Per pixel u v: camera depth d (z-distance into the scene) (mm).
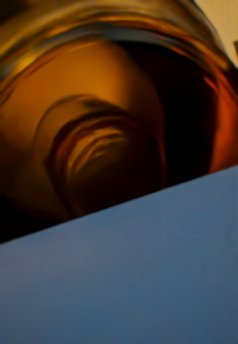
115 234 63
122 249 58
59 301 53
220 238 54
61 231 70
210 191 66
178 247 55
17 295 56
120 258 57
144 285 50
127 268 54
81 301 51
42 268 60
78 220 73
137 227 63
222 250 52
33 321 51
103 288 52
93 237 64
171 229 59
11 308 54
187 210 63
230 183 67
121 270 54
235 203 60
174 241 56
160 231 60
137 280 52
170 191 71
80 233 67
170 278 50
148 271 53
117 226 65
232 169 71
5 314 54
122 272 54
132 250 58
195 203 64
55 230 72
